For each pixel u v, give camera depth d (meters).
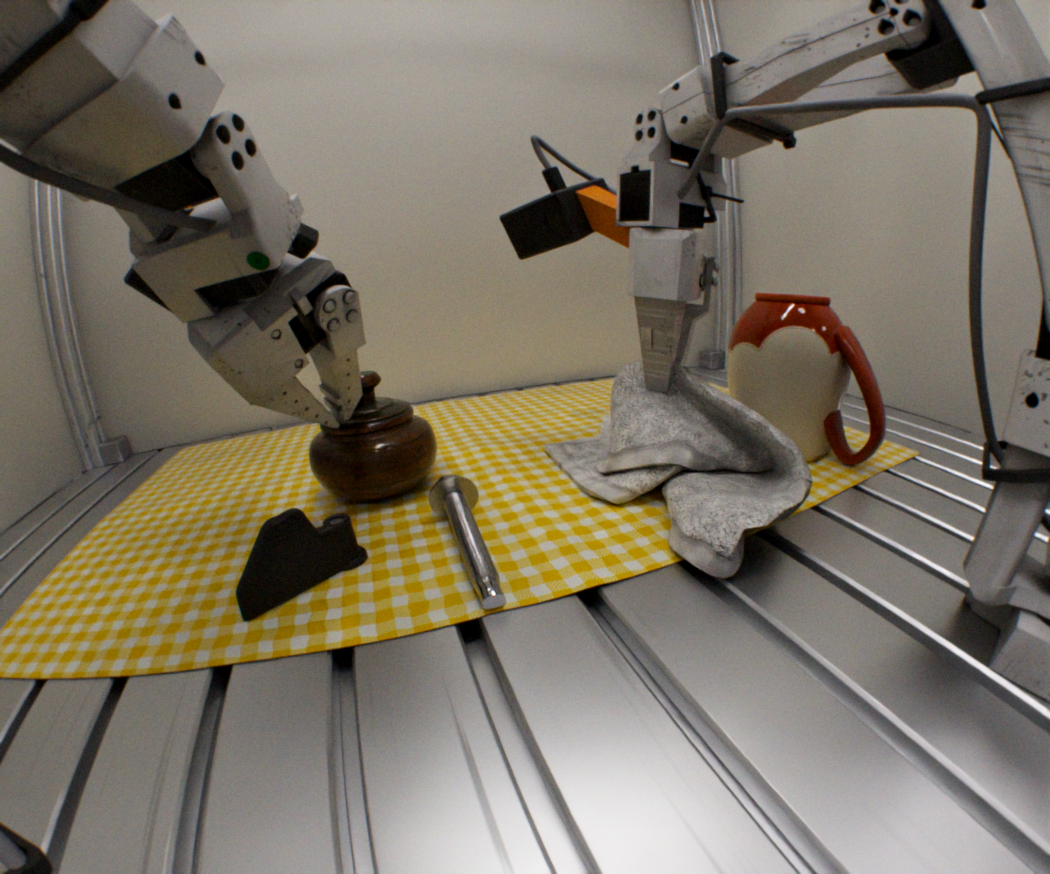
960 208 0.243
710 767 0.089
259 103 0.317
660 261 0.198
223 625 0.147
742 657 0.124
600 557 0.188
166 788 0.075
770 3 0.313
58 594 0.150
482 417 0.416
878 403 0.223
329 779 0.090
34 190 0.229
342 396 0.215
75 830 0.051
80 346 0.327
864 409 0.379
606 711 0.112
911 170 0.274
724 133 0.157
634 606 0.157
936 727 0.076
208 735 0.104
